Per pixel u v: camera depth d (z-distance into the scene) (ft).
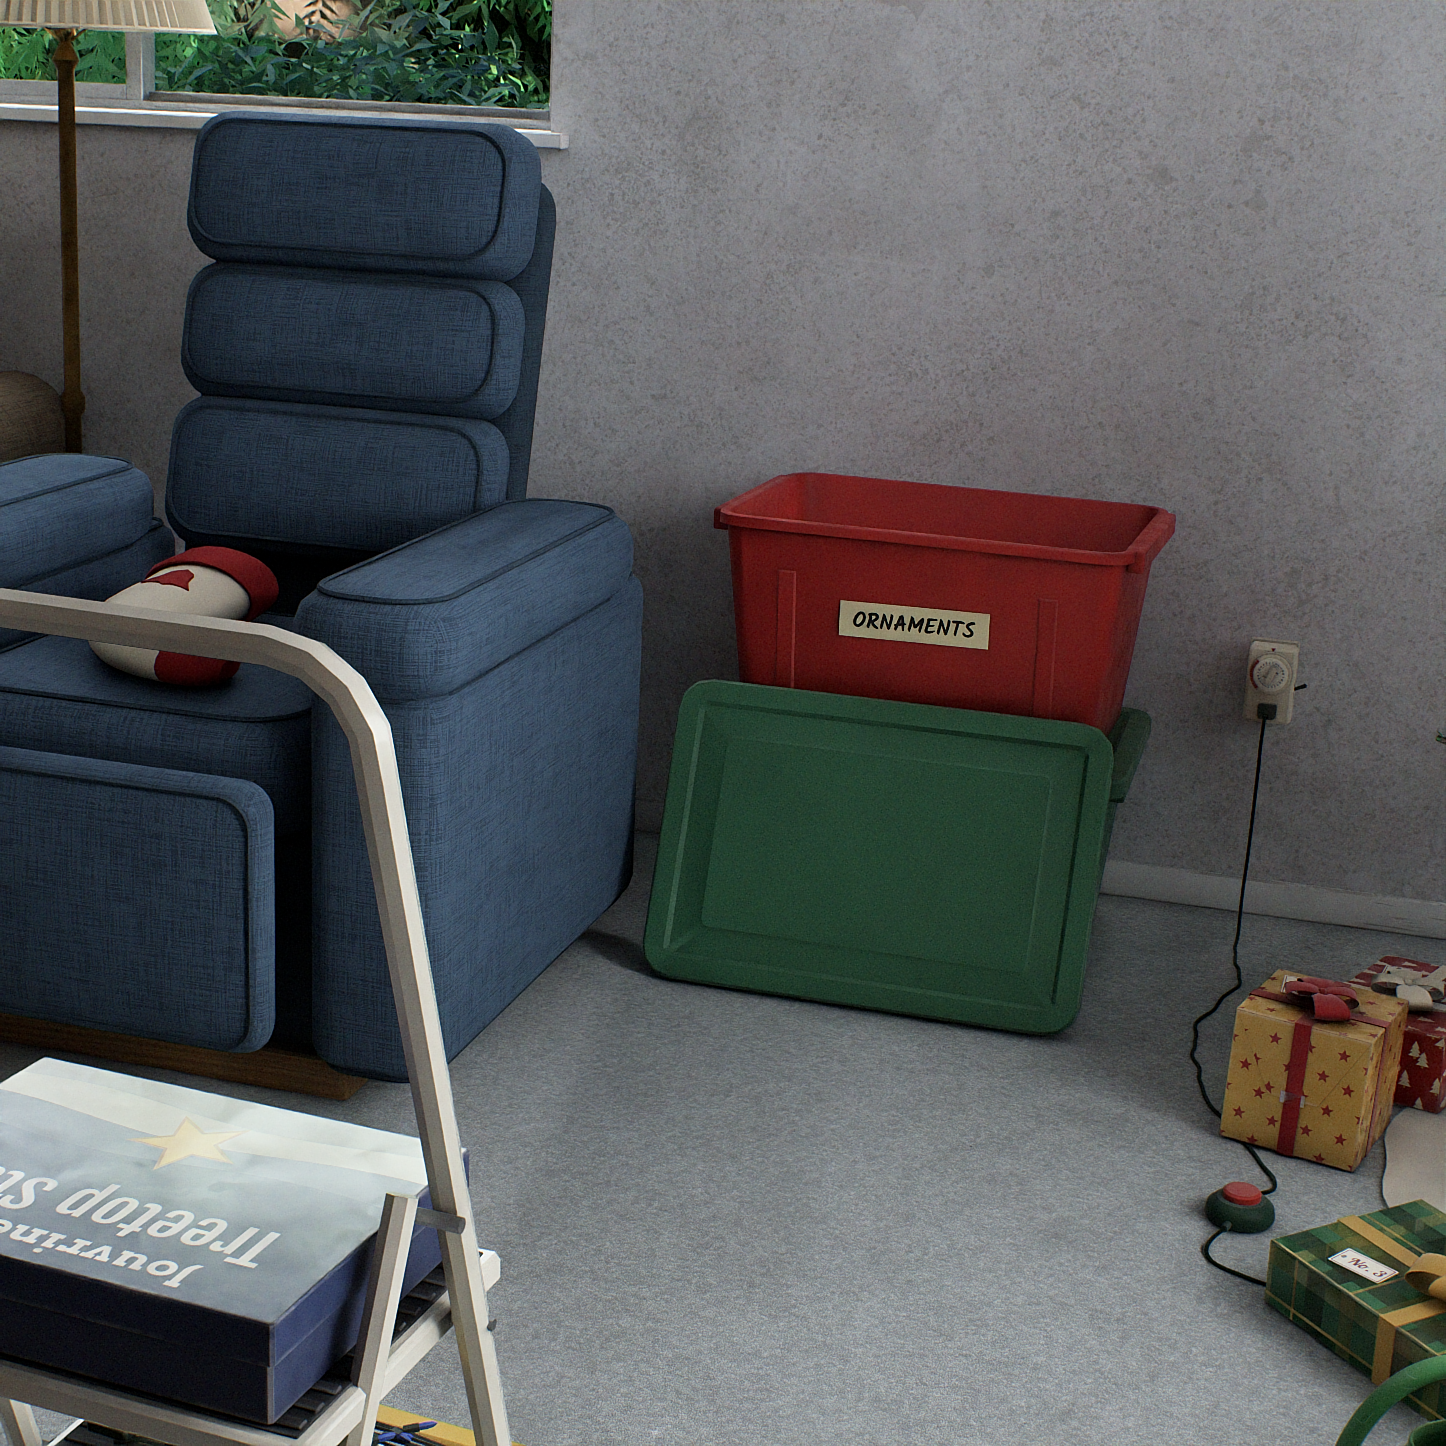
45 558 9.869
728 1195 8.422
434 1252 4.676
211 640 3.904
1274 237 10.769
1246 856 11.146
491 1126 8.875
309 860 8.863
